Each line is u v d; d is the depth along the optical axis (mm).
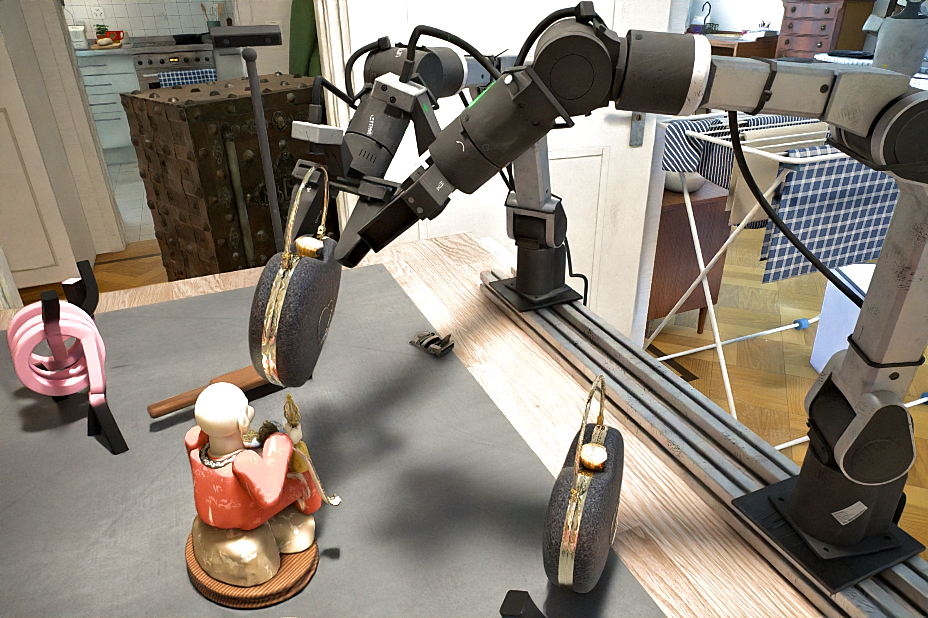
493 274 1264
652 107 476
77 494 782
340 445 855
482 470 806
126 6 5314
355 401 945
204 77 5181
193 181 2209
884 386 553
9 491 789
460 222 1719
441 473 803
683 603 631
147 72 5062
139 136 2349
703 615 619
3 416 928
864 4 5385
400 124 679
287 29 3426
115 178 4933
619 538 706
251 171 2290
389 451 842
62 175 3069
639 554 686
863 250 1788
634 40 457
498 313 1191
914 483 1820
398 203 542
